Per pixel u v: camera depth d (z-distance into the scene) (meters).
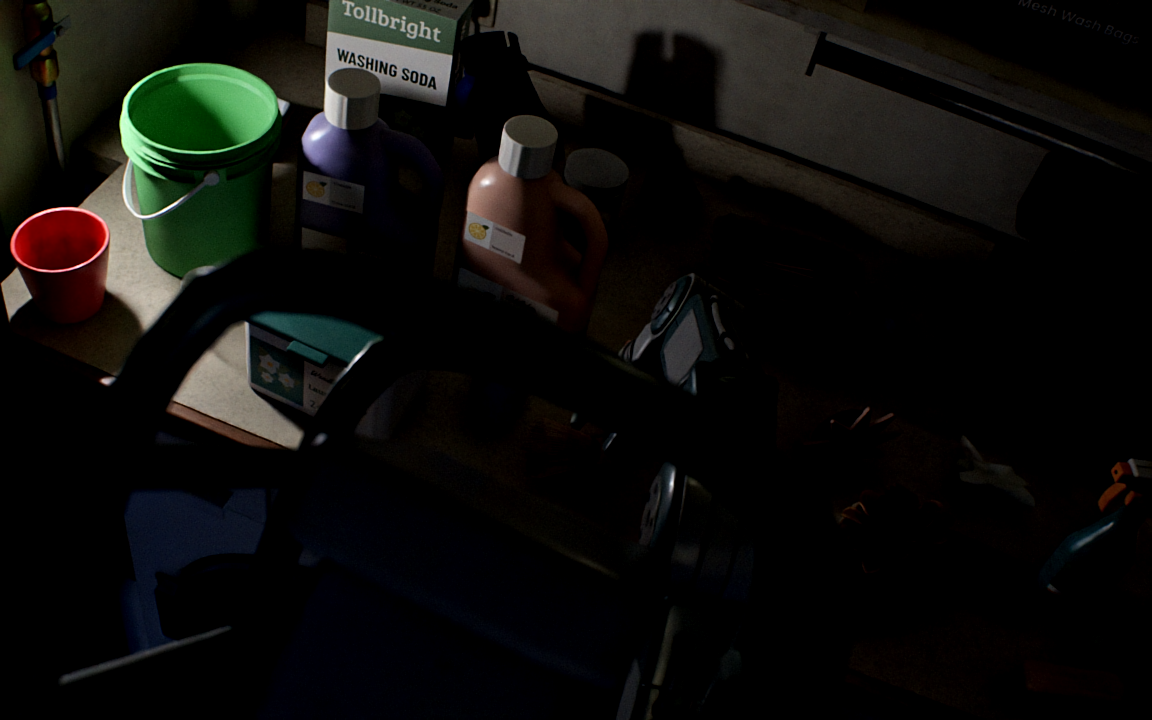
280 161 1.540
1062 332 1.508
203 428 1.233
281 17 1.780
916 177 1.589
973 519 1.312
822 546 0.264
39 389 1.652
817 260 1.505
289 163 1.540
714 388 0.803
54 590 0.291
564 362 0.275
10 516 1.243
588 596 0.296
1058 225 1.467
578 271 1.305
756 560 0.427
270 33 1.738
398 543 0.305
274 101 1.299
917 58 1.058
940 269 1.608
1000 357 1.506
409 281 0.284
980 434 1.405
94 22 1.445
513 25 1.652
